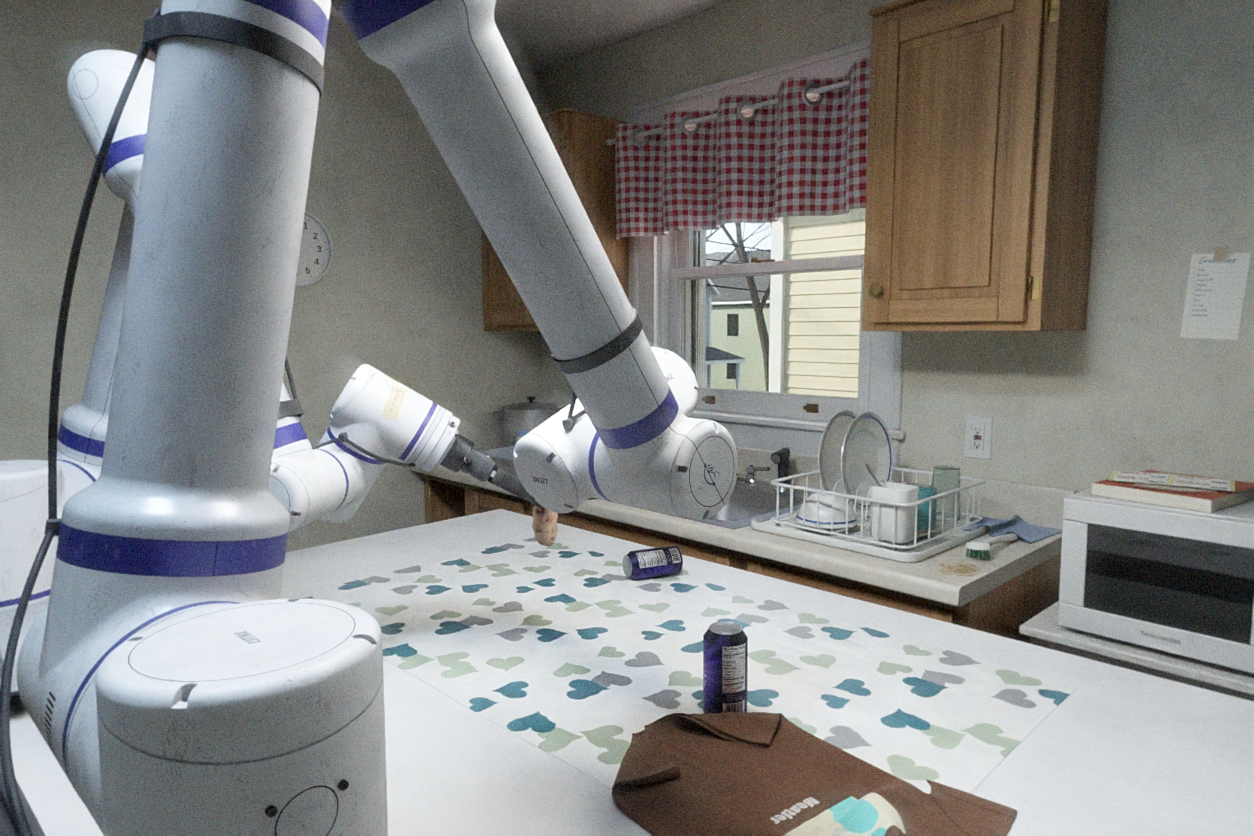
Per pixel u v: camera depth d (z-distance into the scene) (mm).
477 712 1104
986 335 2105
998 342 2084
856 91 2147
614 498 853
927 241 1880
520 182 646
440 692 1167
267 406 646
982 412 2127
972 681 1197
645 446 782
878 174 1952
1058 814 878
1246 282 1717
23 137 2200
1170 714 1103
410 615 1476
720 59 2651
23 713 1121
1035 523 2034
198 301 600
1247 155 1701
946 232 1847
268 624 528
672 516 2141
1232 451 1756
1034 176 1718
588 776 948
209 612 552
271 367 645
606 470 833
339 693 471
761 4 2522
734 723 1040
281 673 453
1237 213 1719
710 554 2050
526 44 3002
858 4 2291
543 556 1849
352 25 593
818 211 2337
